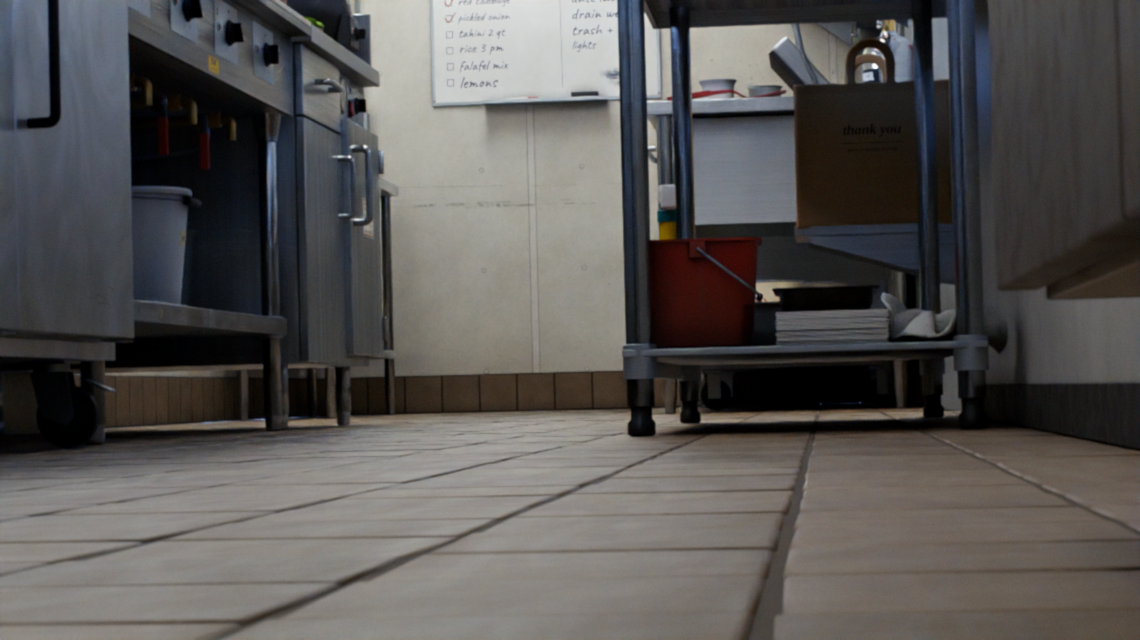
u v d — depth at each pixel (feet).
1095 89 2.148
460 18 34.302
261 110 18.647
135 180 19.256
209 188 19.197
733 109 24.310
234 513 5.182
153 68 16.159
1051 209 2.589
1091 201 2.205
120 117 13.825
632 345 12.626
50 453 12.240
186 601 2.894
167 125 16.917
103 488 6.909
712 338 12.810
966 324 12.479
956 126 12.519
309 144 19.323
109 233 13.548
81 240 13.032
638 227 12.652
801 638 2.324
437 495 5.819
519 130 34.213
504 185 34.214
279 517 4.934
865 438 10.868
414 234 34.319
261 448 12.054
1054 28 2.501
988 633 2.325
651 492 5.719
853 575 3.057
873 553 3.420
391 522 4.625
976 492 5.276
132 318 13.952
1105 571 3.027
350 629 2.483
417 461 8.923
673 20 17.286
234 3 17.281
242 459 9.831
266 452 11.152
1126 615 2.472
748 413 23.278
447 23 34.318
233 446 12.910
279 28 18.668
